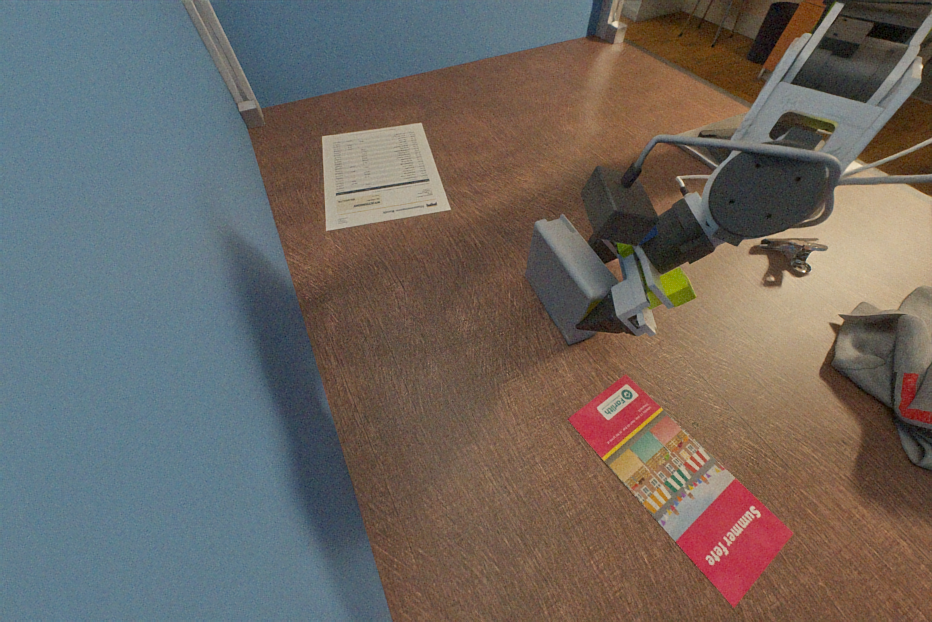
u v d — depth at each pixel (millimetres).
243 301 270
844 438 380
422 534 335
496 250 537
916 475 359
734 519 339
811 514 341
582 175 638
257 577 146
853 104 234
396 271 516
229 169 412
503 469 366
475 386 416
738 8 2755
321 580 202
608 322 356
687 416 395
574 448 377
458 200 603
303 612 169
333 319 470
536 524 338
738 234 250
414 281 505
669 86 822
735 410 398
